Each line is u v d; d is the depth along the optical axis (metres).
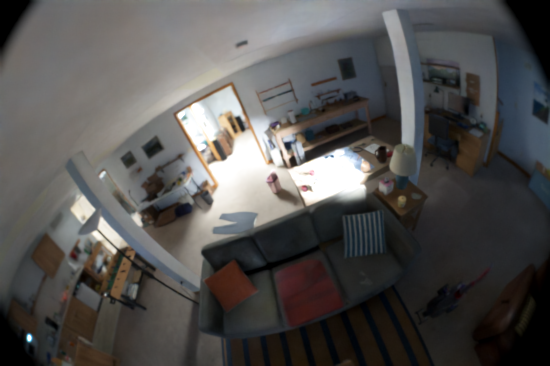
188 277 1.860
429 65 1.820
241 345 1.299
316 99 3.649
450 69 1.388
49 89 0.148
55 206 1.590
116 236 4.396
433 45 1.434
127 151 3.441
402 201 1.274
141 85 0.814
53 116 0.254
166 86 1.279
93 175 1.042
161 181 3.908
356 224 1.351
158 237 3.547
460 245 1.045
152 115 2.599
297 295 1.253
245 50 1.423
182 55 0.762
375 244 1.230
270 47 1.735
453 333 0.457
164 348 1.320
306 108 3.610
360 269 1.228
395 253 1.183
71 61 0.161
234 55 1.459
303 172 2.143
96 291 2.222
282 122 3.582
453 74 1.381
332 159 2.125
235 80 3.185
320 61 3.173
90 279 2.181
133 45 0.350
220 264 1.584
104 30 0.176
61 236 2.005
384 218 1.325
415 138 1.247
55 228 1.876
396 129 3.392
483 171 1.340
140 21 0.252
